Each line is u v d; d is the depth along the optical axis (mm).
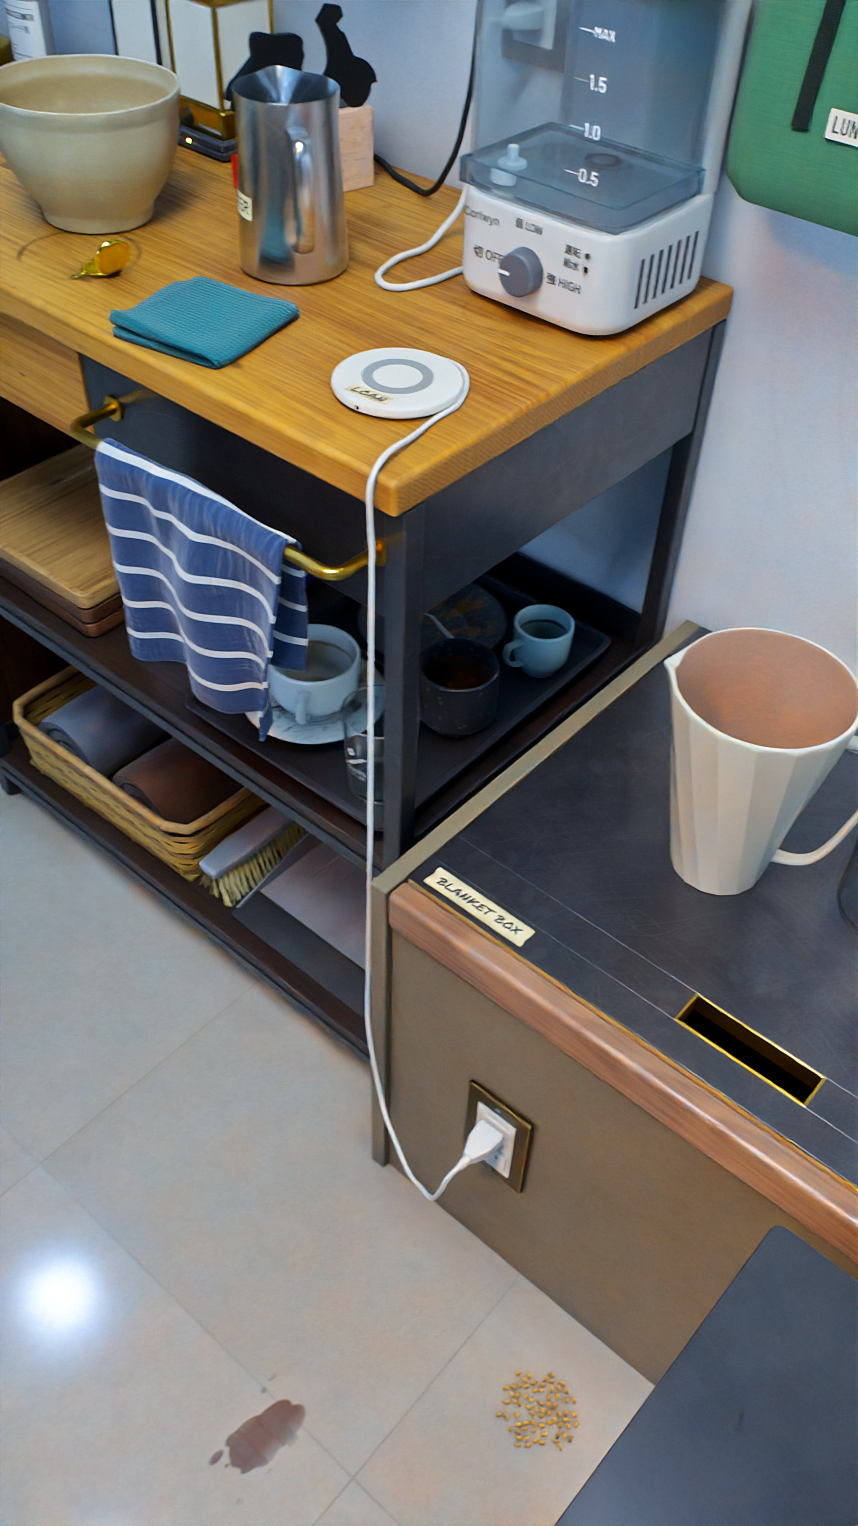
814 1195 837
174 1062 1415
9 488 1419
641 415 1036
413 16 1121
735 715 997
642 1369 1183
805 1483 493
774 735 994
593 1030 922
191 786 1493
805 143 850
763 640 959
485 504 915
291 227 985
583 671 1306
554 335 971
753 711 993
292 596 926
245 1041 1438
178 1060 1417
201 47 1165
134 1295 1229
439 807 1160
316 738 1192
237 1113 1373
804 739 972
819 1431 507
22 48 1319
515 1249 1232
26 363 1063
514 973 956
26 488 1431
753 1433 505
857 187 840
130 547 1002
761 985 956
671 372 1040
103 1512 1095
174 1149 1340
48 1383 1169
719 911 1006
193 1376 1177
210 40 1153
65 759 1513
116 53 1249
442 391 881
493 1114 1090
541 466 950
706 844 971
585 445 987
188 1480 1115
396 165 1222
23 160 1015
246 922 1464
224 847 1468
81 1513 1094
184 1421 1149
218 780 1518
